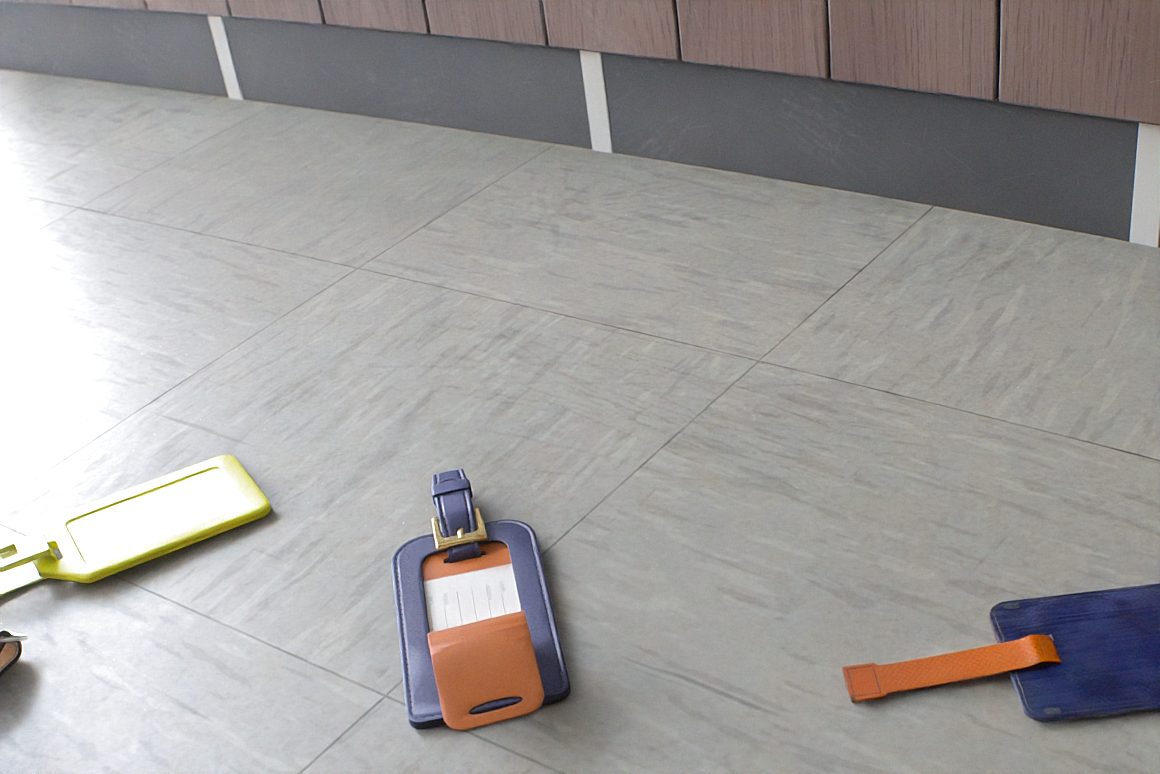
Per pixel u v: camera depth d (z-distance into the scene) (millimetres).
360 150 1128
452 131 1133
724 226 942
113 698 653
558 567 685
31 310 983
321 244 1000
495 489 741
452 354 855
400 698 629
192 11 1205
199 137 1203
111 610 704
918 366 782
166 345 913
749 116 971
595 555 689
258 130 1195
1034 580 637
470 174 1061
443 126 1141
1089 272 841
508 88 1080
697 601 654
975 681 593
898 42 856
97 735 635
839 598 643
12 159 1231
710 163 1013
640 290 887
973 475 701
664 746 587
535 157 1070
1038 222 892
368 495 752
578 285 902
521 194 1021
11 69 1442
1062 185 868
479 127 1119
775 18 895
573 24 987
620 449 755
